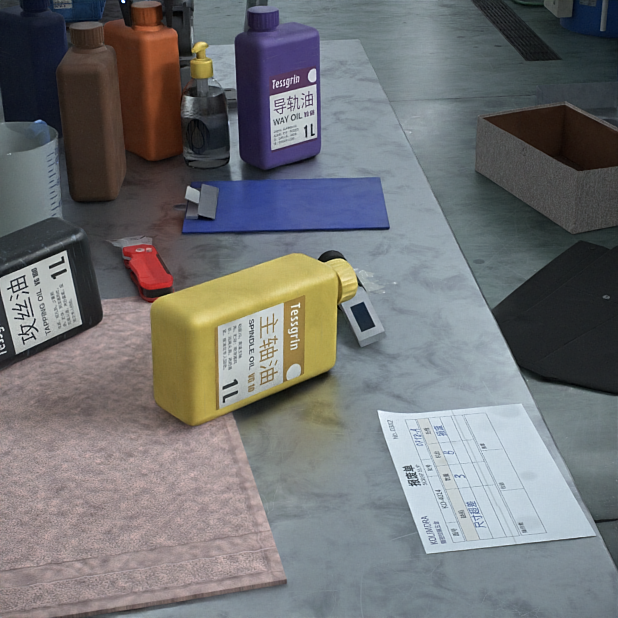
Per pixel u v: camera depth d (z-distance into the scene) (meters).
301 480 0.976
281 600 0.847
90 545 0.899
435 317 1.225
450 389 1.098
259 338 1.043
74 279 1.149
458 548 0.894
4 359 1.122
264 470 0.989
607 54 5.238
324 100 1.881
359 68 2.036
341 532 0.915
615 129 3.795
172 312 1.003
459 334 1.191
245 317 1.023
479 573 0.869
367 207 1.480
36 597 0.849
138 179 1.589
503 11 5.983
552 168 3.560
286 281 1.058
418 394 1.091
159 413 1.063
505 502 0.943
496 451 1.006
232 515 0.929
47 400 1.086
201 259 1.361
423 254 1.361
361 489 0.963
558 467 0.985
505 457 0.998
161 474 0.980
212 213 1.463
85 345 1.176
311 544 0.902
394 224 1.439
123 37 1.592
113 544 0.900
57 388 1.104
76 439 1.028
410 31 5.653
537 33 5.578
